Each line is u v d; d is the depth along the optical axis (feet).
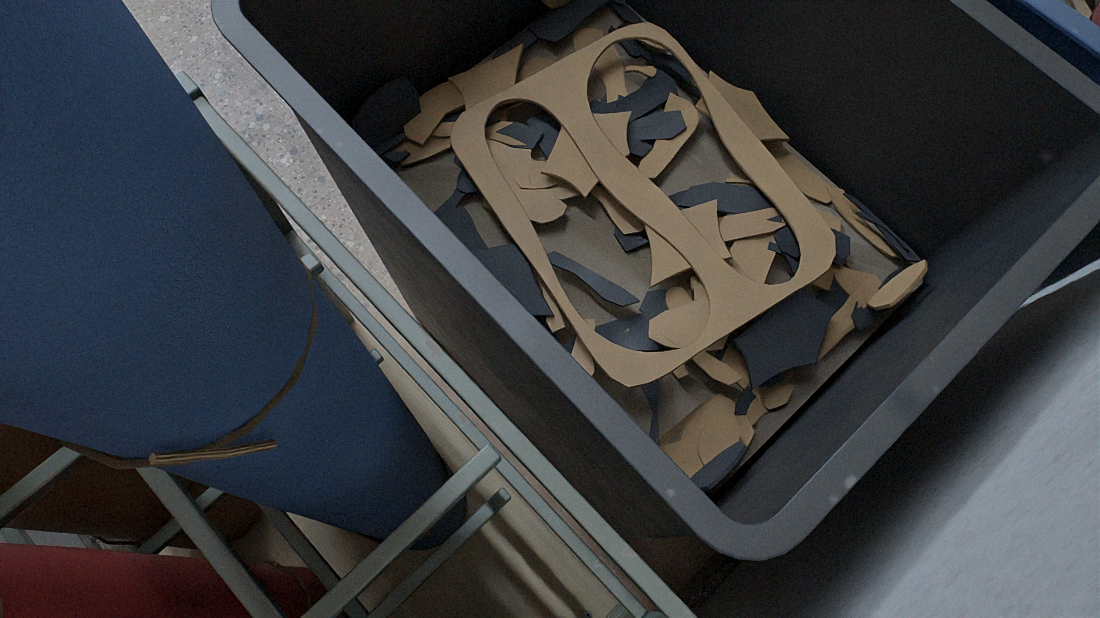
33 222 0.457
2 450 1.485
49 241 0.475
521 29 2.509
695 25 2.370
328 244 1.624
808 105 2.224
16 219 0.446
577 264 2.061
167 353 0.652
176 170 0.568
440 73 2.368
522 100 2.186
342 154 1.524
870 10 1.858
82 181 0.474
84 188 0.477
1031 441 1.413
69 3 0.436
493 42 2.450
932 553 1.367
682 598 2.809
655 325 2.017
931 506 1.572
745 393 2.058
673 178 2.215
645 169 2.176
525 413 2.574
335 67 2.025
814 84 2.153
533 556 2.929
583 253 2.132
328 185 3.549
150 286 0.581
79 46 0.446
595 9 2.397
